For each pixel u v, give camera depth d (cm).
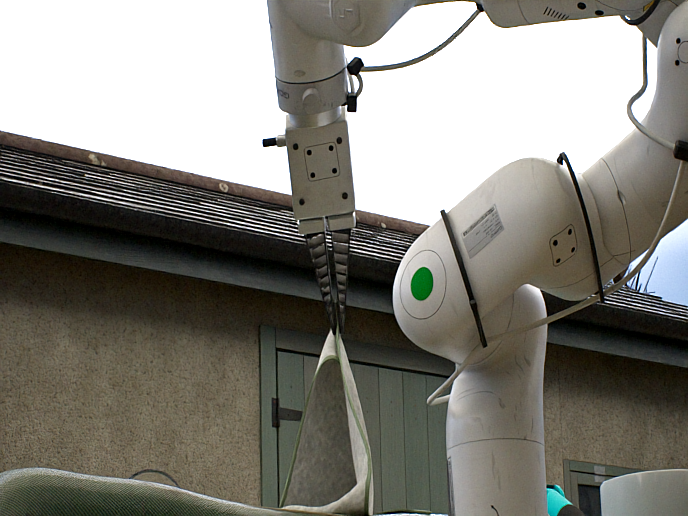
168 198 724.9
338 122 180.5
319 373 189.7
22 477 155.2
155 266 608.8
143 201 673.9
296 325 662.5
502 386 165.2
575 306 164.5
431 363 694.6
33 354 597.2
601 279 163.1
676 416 769.7
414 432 682.7
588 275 161.2
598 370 748.2
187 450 624.2
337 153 181.6
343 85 179.3
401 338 690.2
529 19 165.3
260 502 637.4
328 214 183.9
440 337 161.1
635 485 220.7
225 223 658.3
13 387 590.4
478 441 163.6
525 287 167.9
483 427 163.7
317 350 664.0
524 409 164.6
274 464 642.5
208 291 642.9
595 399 743.7
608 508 223.7
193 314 637.2
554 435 726.2
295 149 181.2
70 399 601.8
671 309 830.4
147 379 620.7
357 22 169.7
